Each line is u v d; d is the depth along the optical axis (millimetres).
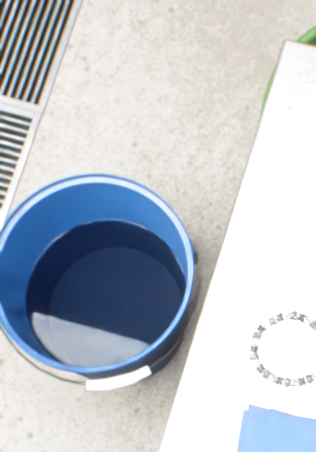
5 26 2178
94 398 2013
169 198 2085
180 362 2024
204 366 1143
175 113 2118
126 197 1865
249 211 1175
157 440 1997
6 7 2164
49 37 2158
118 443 1996
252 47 2143
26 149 2106
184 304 1791
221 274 1162
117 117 2117
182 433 1130
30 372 2023
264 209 1176
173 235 1867
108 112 2120
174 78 2132
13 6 2333
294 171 1184
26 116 2119
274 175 1183
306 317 1149
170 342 1884
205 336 1149
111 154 2103
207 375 1141
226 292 1158
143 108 2121
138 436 1999
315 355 1145
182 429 1131
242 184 1181
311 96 1200
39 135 2112
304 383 1136
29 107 2123
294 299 1156
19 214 1823
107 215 1932
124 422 2004
